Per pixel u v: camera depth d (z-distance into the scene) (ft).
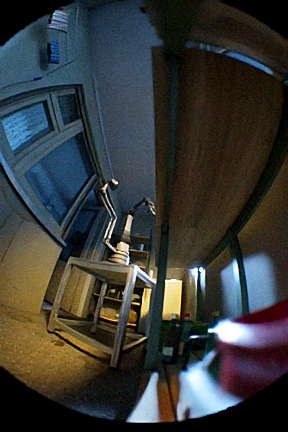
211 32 0.241
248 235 1.640
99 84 4.345
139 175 8.252
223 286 2.091
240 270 1.496
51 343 1.063
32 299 2.225
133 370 1.034
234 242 1.831
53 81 2.156
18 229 2.245
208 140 1.113
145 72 3.884
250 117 0.820
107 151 7.217
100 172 7.162
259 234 1.369
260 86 0.546
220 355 0.431
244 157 1.141
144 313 4.545
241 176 1.317
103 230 8.176
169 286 5.380
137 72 3.902
